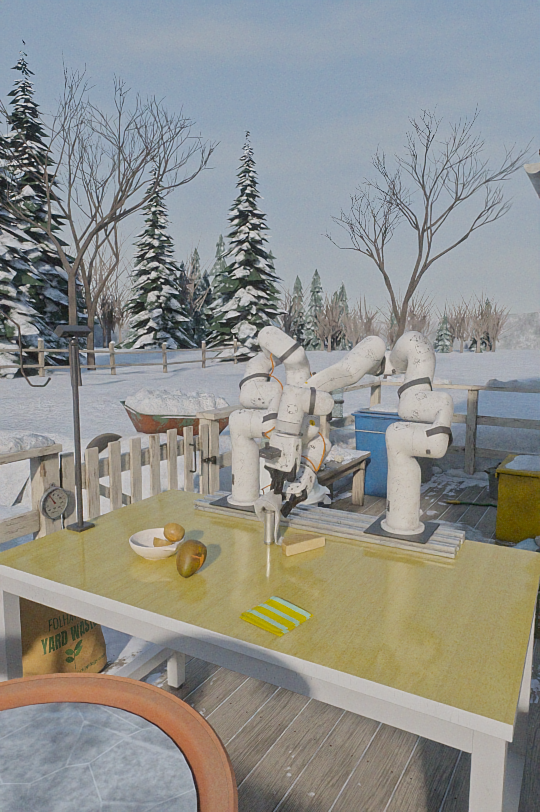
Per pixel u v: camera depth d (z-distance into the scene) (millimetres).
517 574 1412
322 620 1180
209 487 3470
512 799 1425
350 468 4335
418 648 1076
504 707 907
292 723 2018
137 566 1448
